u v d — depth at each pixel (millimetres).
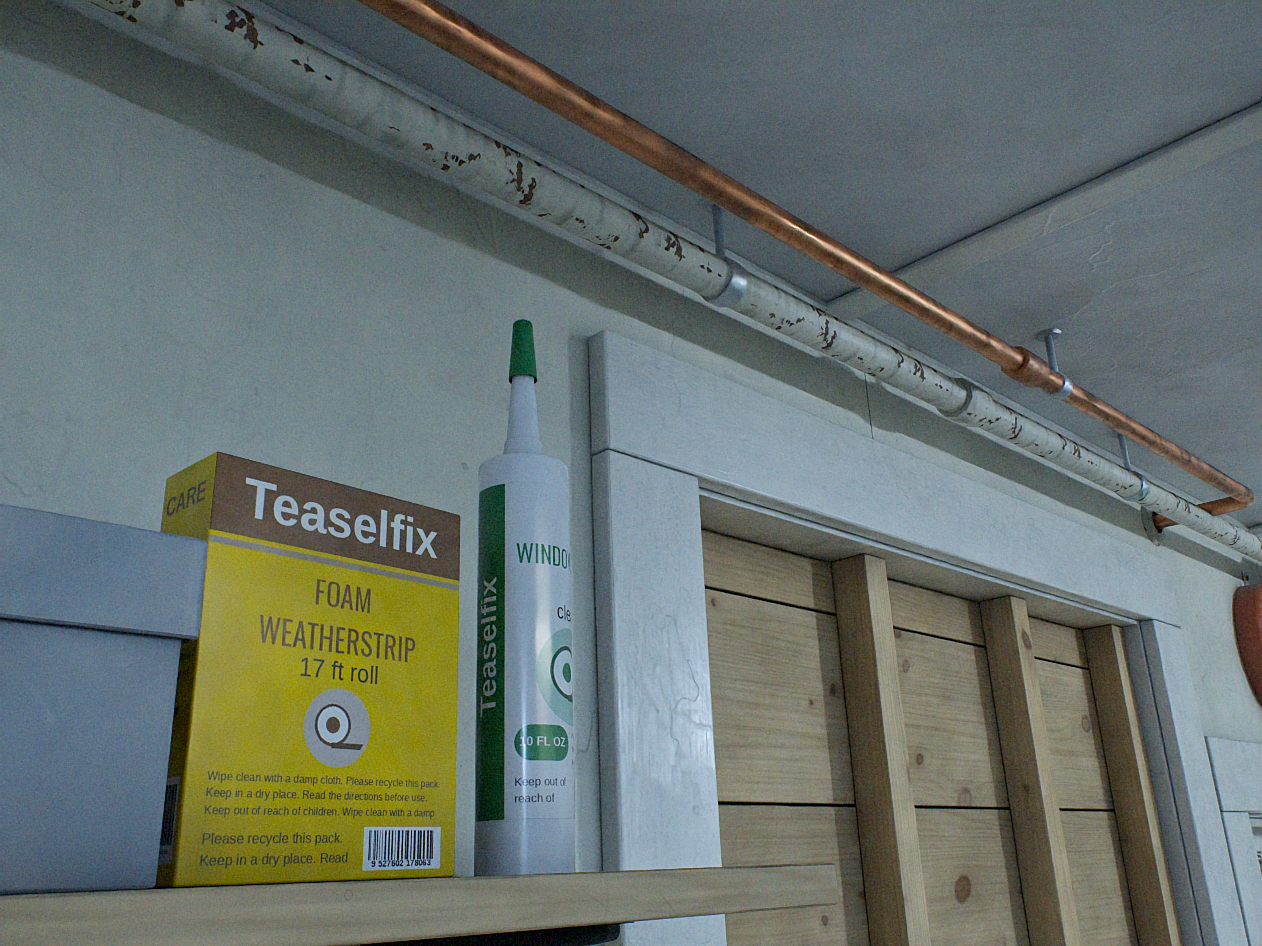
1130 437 1253
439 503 705
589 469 811
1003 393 1296
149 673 342
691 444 871
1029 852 1201
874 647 1051
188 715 412
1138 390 1302
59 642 326
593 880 415
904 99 788
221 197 653
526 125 799
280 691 442
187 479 460
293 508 468
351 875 444
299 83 619
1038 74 768
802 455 978
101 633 336
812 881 504
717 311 983
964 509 1170
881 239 964
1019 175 881
